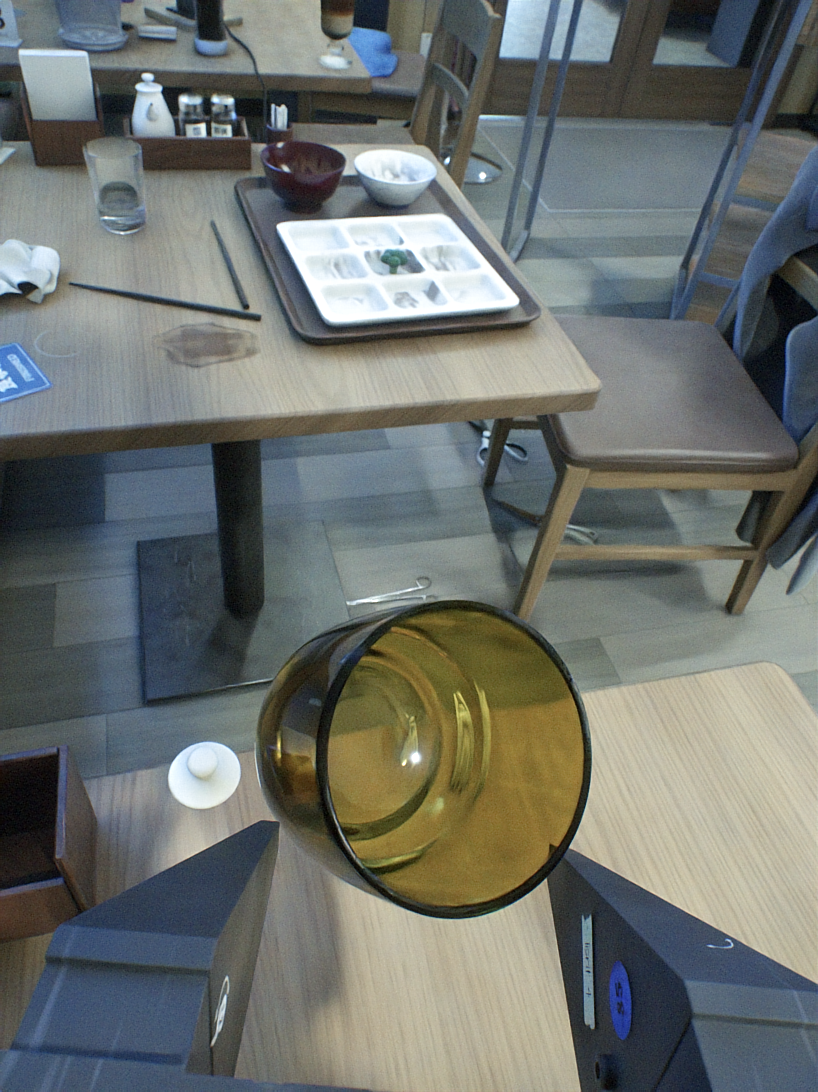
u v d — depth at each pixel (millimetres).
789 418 1345
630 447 1255
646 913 160
